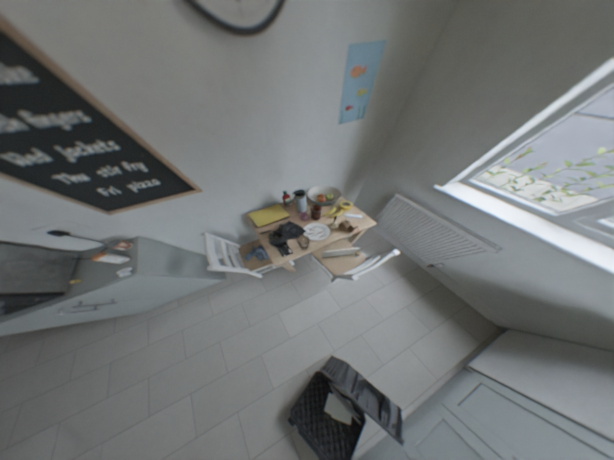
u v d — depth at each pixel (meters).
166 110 0.485
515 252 0.842
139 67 0.395
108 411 0.975
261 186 0.964
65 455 0.873
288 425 0.922
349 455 0.811
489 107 0.631
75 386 1.051
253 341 1.187
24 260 0.618
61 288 0.660
